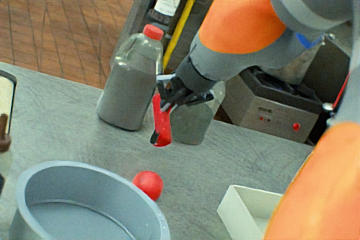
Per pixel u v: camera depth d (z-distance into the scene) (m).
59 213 1.052
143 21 4.113
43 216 1.026
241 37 0.958
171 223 1.173
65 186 1.067
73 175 1.061
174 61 4.328
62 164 1.038
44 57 3.984
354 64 0.587
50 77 1.513
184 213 1.224
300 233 0.469
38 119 1.306
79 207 1.091
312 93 4.064
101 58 4.394
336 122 0.552
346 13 0.787
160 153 1.407
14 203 1.026
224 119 4.368
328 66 4.124
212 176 1.416
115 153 1.318
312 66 4.285
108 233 1.061
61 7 5.008
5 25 4.177
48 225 1.011
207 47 1.021
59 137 1.278
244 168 1.527
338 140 0.519
